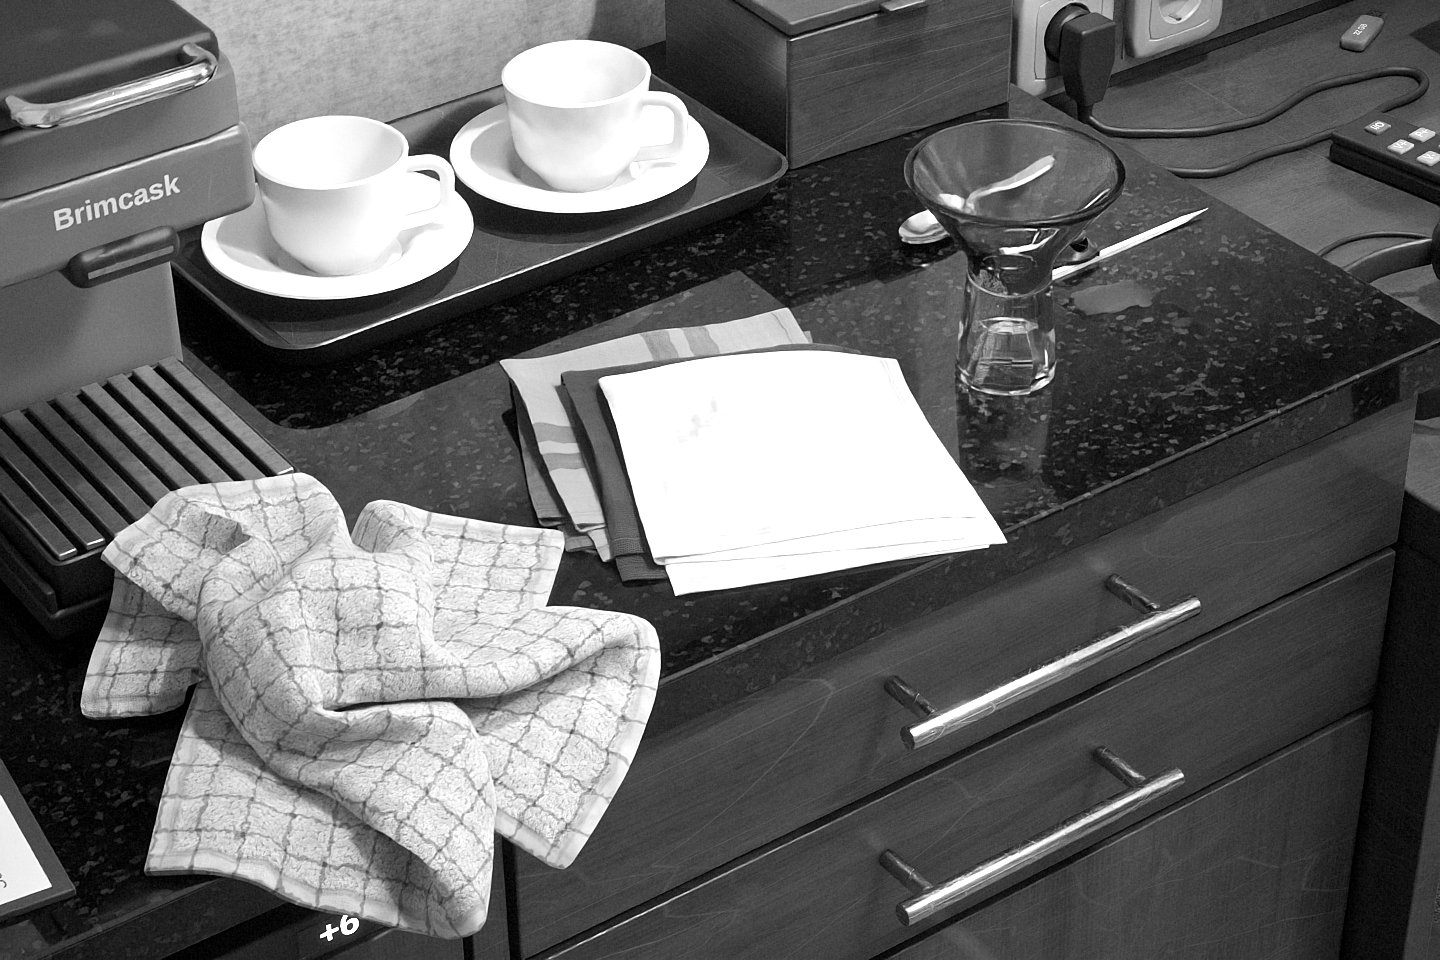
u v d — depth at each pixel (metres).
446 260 1.578
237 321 1.531
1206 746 1.622
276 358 1.531
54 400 1.430
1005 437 1.476
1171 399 1.502
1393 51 2.071
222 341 1.561
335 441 1.481
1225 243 1.632
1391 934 1.772
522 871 1.346
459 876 1.220
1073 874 1.604
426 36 1.749
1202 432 1.477
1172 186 1.686
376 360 1.543
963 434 1.479
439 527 1.404
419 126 1.719
